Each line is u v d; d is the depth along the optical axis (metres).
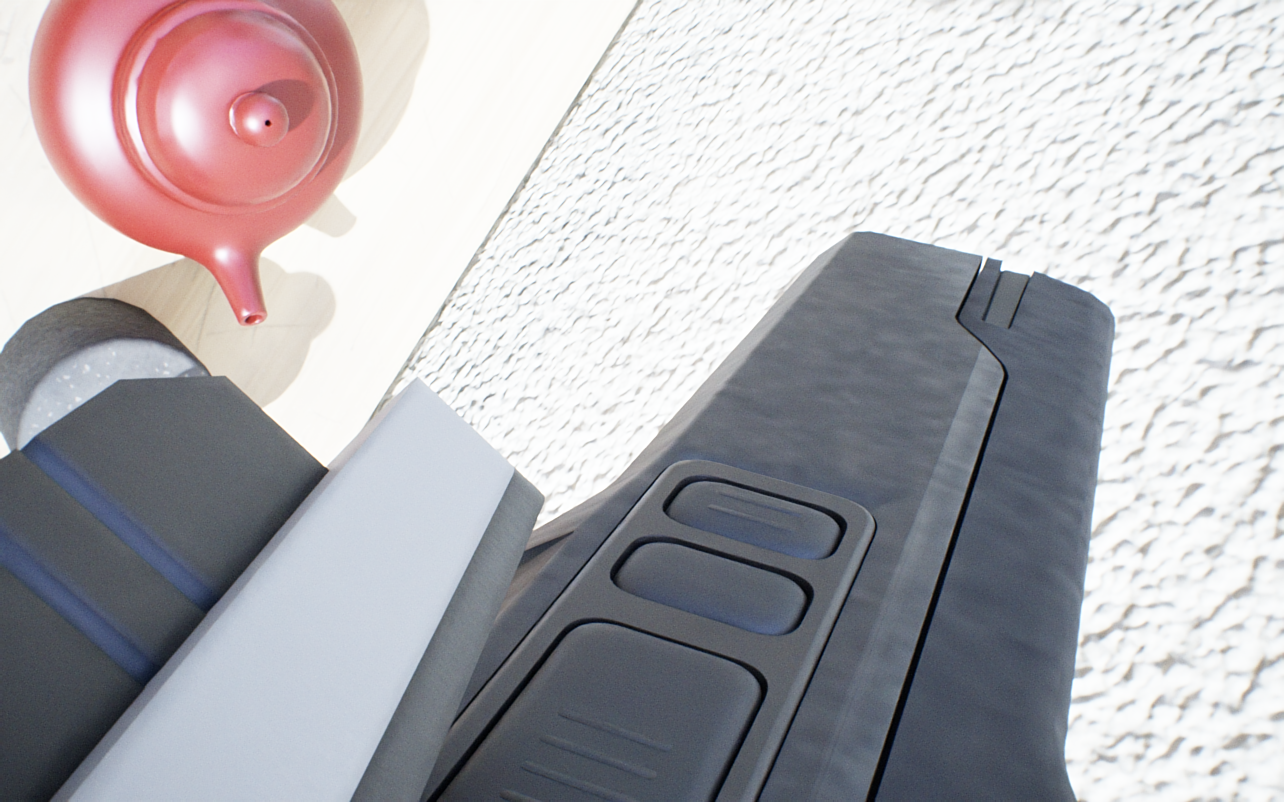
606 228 0.524
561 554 0.074
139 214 0.390
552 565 0.073
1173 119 0.361
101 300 0.431
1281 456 0.298
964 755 0.064
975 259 0.135
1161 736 0.288
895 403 0.099
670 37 0.557
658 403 0.453
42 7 0.402
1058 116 0.390
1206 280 0.332
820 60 0.480
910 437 0.094
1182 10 0.377
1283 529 0.290
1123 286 0.348
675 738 0.059
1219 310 0.325
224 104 0.363
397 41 0.460
